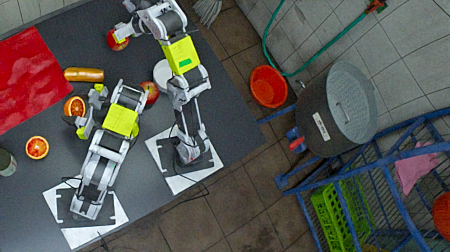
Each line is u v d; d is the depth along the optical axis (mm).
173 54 894
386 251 1542
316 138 1451
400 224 1473
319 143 1451
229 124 1290
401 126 1274
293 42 1978
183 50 899
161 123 1285
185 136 1077
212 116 1297
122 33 1033
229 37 2270
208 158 1232
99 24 1386
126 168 1239
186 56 905
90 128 1051
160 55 1357
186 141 1085
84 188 980
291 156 2061
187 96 926
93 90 1093
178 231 1933
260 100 2026
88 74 1281
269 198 1988
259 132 1285
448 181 1163
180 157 1173
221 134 1279
